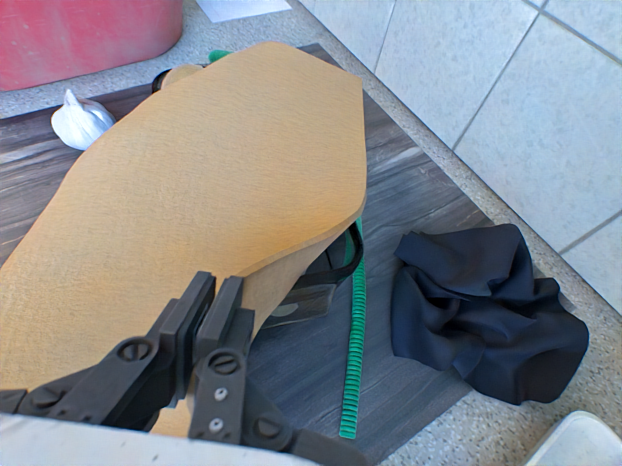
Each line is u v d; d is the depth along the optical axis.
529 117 0.314
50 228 0.201
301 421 0.245
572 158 0.297
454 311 0.269
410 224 0.344
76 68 0.393
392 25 0.404
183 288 0.207
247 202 0.236
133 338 0.105
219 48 0.461
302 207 0.237
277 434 0.089
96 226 0.202
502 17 0.300
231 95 0.254
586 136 0.282
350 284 0.303
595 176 0.287
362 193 0.232
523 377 0.268
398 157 0.390
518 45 0.301
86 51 0.384
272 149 0.253
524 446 0.253
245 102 0.257
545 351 0.274
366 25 0.438
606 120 0.266
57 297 0.188
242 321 0.128
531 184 0.337
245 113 0.254
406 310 0.275
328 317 0.286
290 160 0.254
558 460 0.246
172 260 0.210
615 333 0.308
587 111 0.274
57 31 0.353
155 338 0.114
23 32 0.338
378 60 0.445
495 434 0.255
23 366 0.175
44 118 0.364
